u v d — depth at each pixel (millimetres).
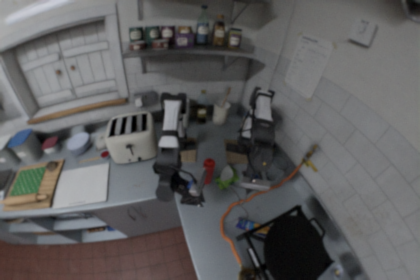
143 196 666
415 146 209
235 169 820
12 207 394
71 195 571
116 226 857
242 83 1112
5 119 507
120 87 802
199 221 615
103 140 823
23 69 486
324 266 387
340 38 384
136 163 801
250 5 687
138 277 939
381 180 331
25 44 414
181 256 1144
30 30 335
